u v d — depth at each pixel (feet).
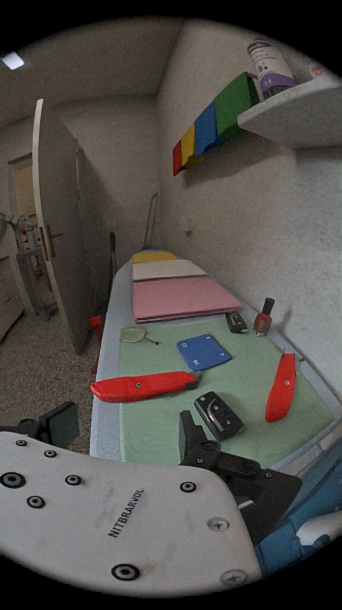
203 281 1.690
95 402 0.674
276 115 0.320
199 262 2.787
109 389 0.669
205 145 1.257
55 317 6.545
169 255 2.837
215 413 0.563
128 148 4.337
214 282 1.671
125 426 0.575
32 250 5.283
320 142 0.350
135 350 0.967
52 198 3.056
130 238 6.100
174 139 2.765
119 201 5.337
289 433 0.451
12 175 3.964
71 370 4.182
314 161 0.498
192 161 1.827
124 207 5.478
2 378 3.578
